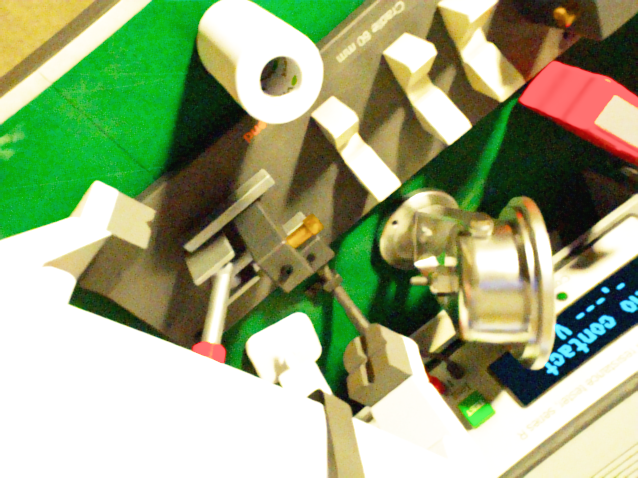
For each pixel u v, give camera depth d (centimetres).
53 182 32.6
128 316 39.1
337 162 38.0
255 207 35.4
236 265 35.2
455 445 14.7
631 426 41.0
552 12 35.3
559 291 43.6
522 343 36.8
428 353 42.3
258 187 35.1
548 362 40.9
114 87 31.2
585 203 52.3
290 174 37.0
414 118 38.7
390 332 16.8
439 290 39.1
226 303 34.1
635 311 40.1
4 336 8.0
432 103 36.9
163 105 32.7
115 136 32.6
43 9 98.9
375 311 49.0
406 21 34.8
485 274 35.5
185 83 32.6
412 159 40.4
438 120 36.8
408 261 46.0
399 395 16.1
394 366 15.7
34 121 30.7
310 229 33.5
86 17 30.4
